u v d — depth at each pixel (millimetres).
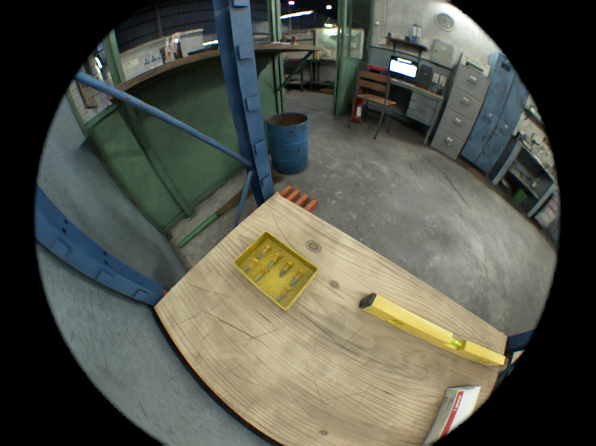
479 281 724
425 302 269
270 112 1271
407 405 141
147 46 2245
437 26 788
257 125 308
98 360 57
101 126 376
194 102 750
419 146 1825
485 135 1201
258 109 286
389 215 1118
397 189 1285
